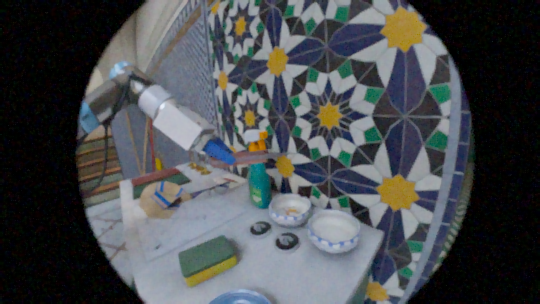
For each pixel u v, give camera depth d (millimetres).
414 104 268
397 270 344
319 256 313
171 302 229
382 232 352
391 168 319
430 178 273
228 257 293
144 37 1624
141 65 1956
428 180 276
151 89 303
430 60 233
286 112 474
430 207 280
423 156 275
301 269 289
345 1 297
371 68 302
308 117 427
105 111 261
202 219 452
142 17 1649
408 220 313
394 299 356
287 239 357
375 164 340
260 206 484
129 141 2290
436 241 277
